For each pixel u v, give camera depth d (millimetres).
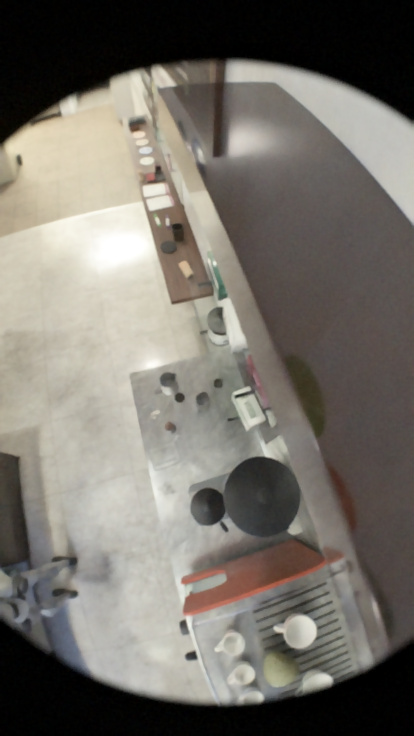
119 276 2830
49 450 2198
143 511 2081
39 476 2121
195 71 769
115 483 2141
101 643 1729
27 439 2216
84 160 3555
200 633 741
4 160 3054
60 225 3071
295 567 858
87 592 1854
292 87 436
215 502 991
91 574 1901
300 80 405
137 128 2220
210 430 1421
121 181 3385
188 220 1710
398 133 289
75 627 1754
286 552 1041
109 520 2044
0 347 2494
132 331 2612
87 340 2559
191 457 1370
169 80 1190
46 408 2317
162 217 1824
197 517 972
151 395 1471
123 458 2210
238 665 675
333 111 376
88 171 3458
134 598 1863
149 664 1698
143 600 1862
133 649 1732
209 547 1233
